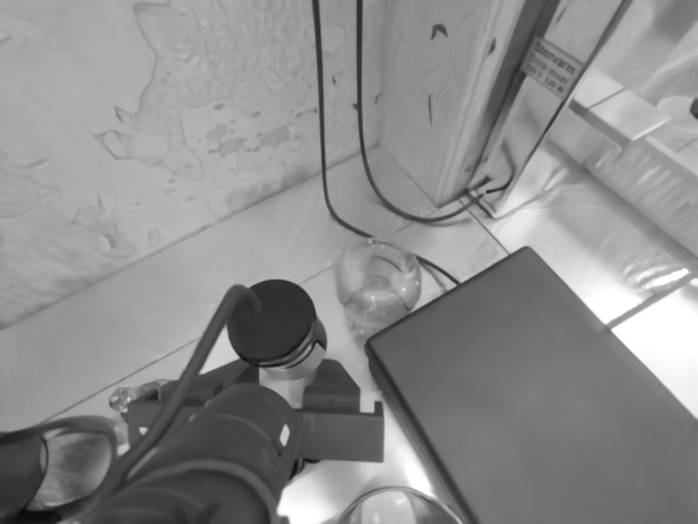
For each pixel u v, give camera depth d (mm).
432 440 226
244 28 291
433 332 258
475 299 266
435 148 382
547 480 211
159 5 251
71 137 290
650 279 377
